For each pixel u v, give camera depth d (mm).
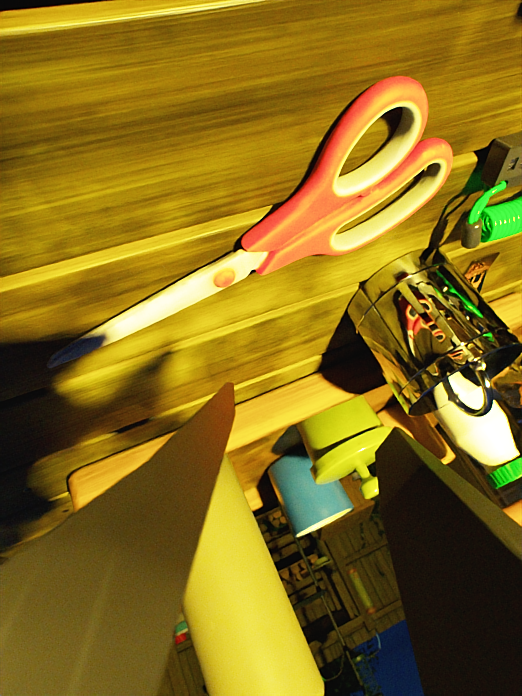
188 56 126
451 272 263
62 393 237
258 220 193
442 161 191
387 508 94
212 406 78
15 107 118
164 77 128
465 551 72
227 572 309
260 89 143
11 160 129
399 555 88
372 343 278
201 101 138
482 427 399
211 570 310
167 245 182
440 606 76
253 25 126
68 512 396
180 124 141
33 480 311
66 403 247
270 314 265
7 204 139
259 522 5276
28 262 160
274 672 282
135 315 198
